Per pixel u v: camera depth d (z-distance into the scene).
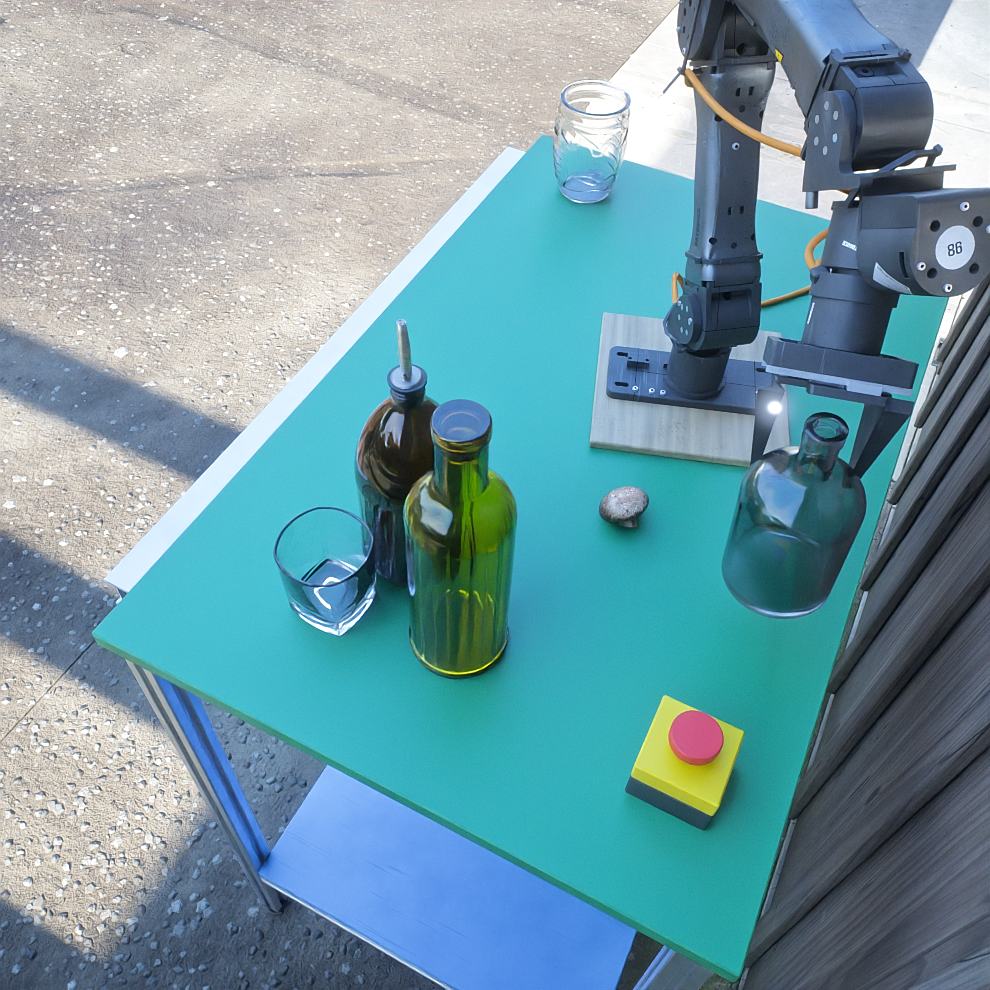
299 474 0.948
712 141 0.850
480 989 1.251
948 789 0.861
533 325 1.103
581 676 0.817
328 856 1.350
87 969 1.458
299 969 1.466
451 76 3.210
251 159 2.854
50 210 2.655
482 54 3.312
